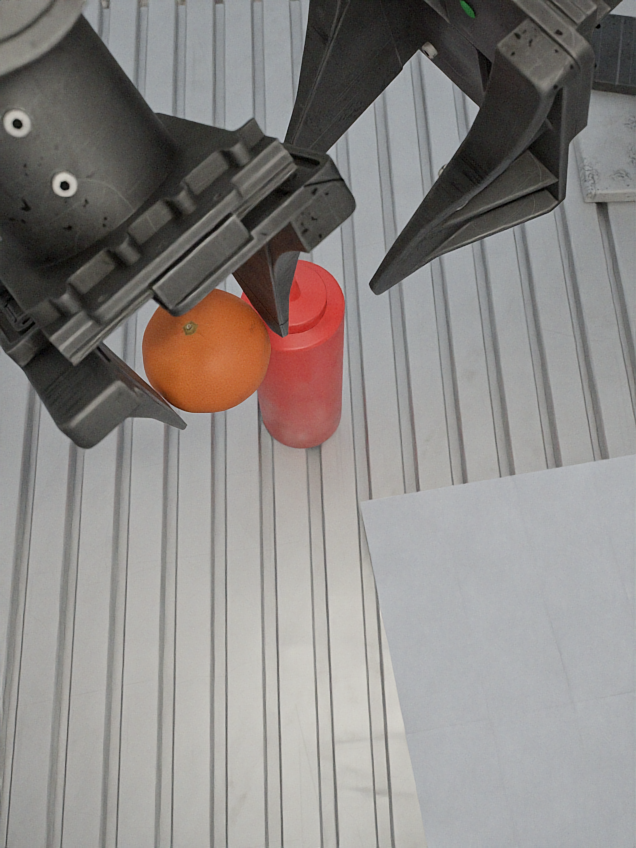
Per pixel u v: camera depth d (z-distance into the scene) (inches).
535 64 8.99
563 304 24.16
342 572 21.59
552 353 23.63
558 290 24.32
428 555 21.69
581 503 22.11
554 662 20.73
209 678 20.73
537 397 23.21
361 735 20.22
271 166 8.85
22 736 20.32
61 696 21.08
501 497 22.20
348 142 26.24
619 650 20.81
